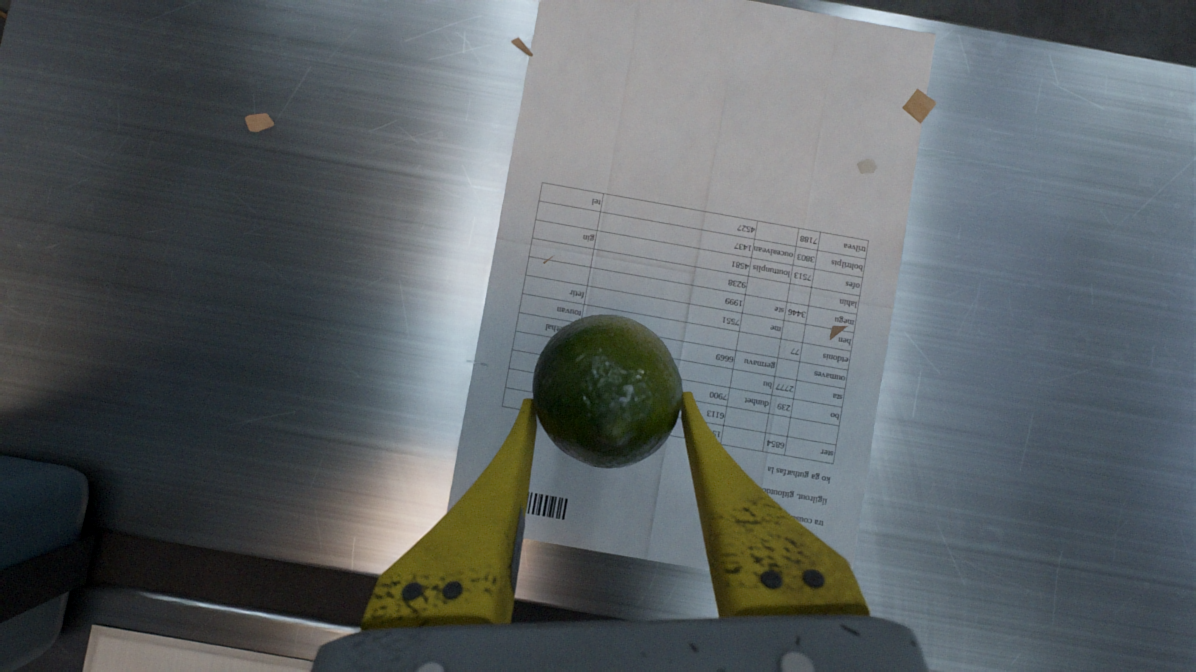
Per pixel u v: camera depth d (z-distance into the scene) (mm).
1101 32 1093
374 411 255
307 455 254
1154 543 259
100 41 259
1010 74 265
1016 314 262
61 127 257
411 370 256
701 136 261
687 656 106
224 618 251
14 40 258
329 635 252
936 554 257
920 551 257
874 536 257
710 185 261
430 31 262
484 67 261
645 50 262
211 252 257
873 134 263
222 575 256
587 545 254
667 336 258
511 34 262
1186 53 1095
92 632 249
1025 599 257
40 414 253
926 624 256
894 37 264
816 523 256
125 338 255
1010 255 263
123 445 253
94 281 255
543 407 183
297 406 255
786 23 264
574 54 262
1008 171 264
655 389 176
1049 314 262
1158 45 1094
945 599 257
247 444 254
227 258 257
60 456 253
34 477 227
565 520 255
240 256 257
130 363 254
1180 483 260
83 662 250
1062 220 263
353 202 258
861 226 261
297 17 261
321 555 253
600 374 173
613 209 260
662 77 262
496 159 260
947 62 265
